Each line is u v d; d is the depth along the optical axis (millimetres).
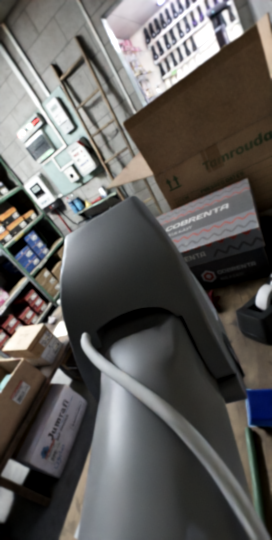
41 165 2993
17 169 3164
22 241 3125
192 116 605
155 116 622
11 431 1228
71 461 1414
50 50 2205
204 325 116
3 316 2824
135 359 114
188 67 4064
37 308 2998
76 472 1346
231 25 3515
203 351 118
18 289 2836
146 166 870
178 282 121
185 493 71
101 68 2176
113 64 2130
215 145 648
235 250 504
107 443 91
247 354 422
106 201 3067
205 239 529
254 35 475
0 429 1190
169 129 639
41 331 1520
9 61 2328
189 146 661
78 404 1606
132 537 65
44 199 3201
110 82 2225
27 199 3444
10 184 3362
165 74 4143
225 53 505
